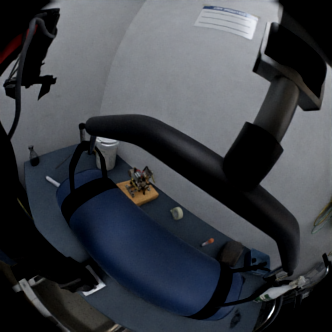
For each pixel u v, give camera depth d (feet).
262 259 1.103
